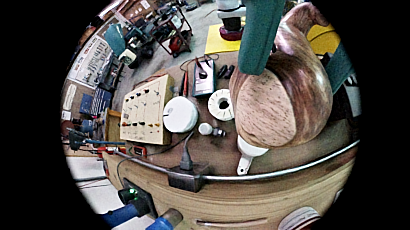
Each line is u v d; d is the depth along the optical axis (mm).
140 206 124
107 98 2359
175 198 142
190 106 317
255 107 53
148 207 139
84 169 215
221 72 355
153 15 4327
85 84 1473
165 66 1816
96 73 1886
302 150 228
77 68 956
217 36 478
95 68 1779
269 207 93
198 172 208
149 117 373
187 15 2356
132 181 185
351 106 55
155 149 397
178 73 440
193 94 348
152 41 2510
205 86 342
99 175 269
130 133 406
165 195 149
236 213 107
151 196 156
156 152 392
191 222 120
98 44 1524
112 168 238
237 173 285
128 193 153
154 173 274
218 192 181
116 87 2769
